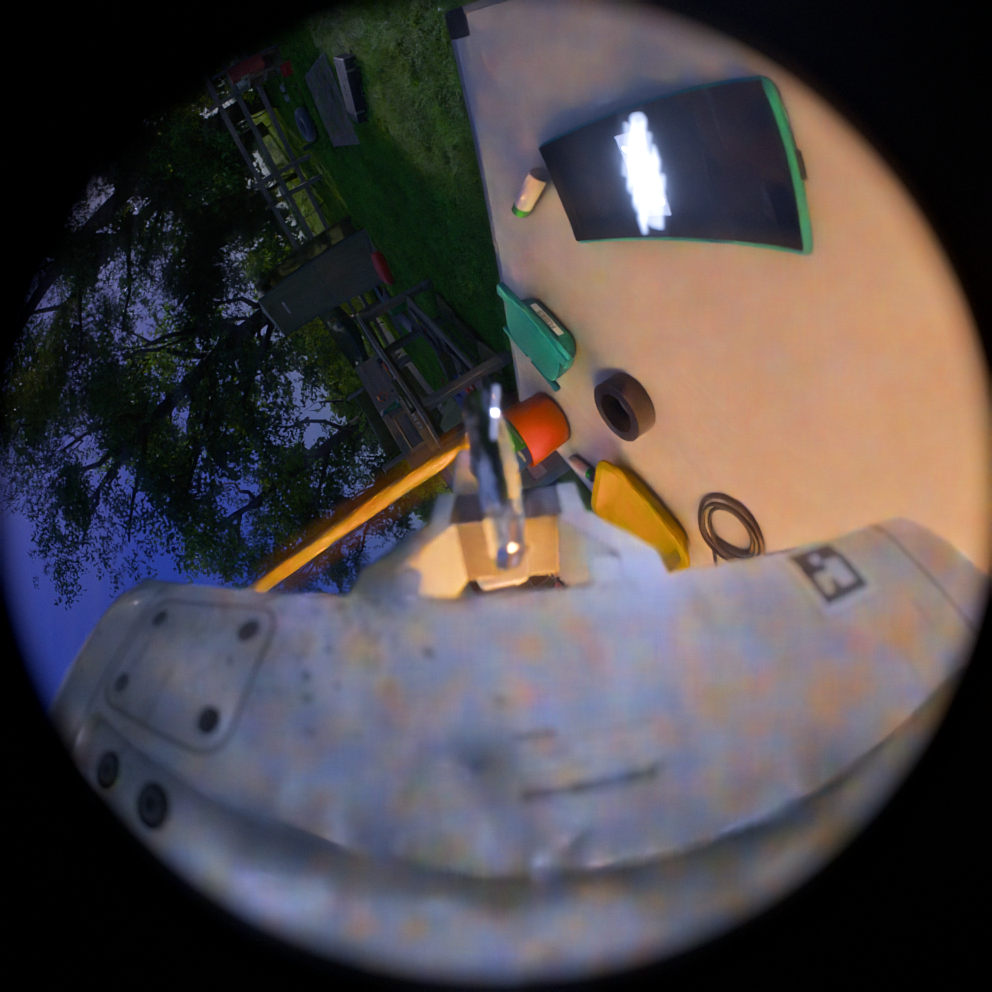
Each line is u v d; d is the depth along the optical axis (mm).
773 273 100
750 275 112
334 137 2247
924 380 55
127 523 5344
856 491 111
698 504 265
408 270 3213
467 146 1101
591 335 266
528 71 102
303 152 3689
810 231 67
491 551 69
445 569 81
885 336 65
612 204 140
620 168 117
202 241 5722
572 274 232
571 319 276
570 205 165
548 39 73
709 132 67
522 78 110
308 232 4856
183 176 2635
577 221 172
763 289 110
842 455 113
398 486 616
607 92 88
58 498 4482
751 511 204
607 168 123
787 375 125
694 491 261
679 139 80
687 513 289
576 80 92
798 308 99
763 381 142
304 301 4199
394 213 2457
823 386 108
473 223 1565
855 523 118
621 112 88
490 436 62
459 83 748
